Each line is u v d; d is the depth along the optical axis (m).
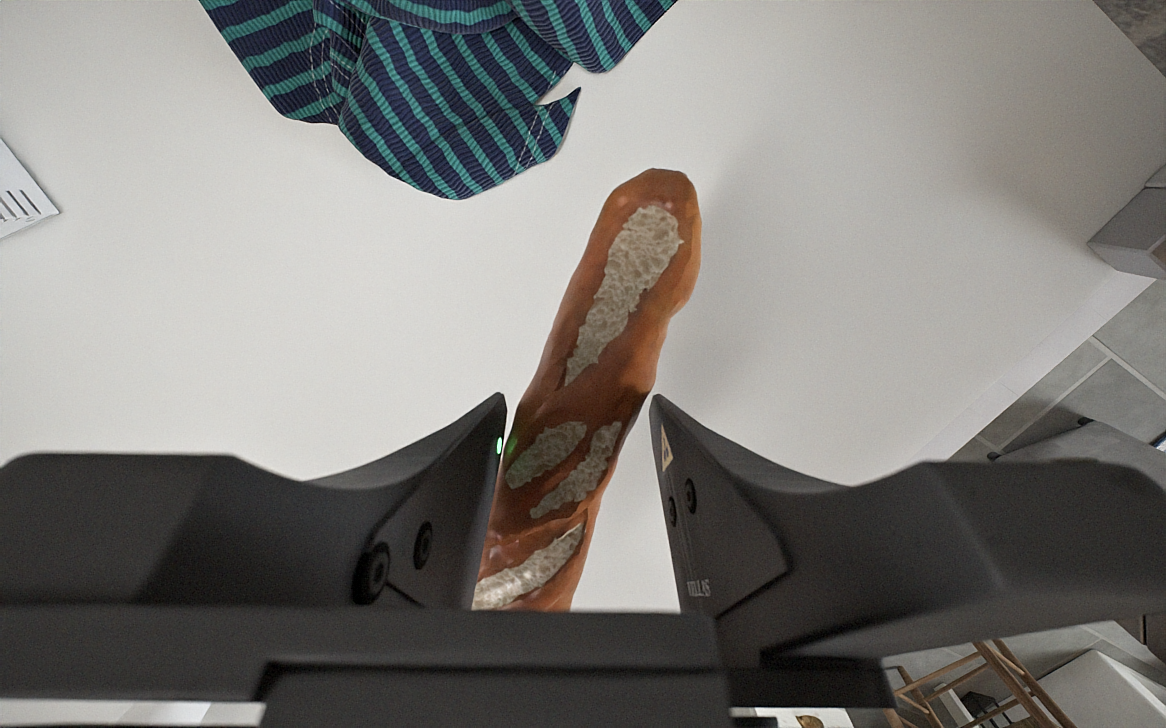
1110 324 1.184
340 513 0.054
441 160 0.251
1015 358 0.322
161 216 0.282
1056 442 1.274
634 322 0.132
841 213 0.280
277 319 0.312
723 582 0.084
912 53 0.244
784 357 0.322
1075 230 0.283
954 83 0.250
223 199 0.278
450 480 0.094
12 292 0.304
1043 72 0.247
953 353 0.320
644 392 0.139
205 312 0.310
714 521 0.088
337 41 0.230
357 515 0.058
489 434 0.127
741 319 0.310
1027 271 0.295
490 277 0.298
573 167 0.269
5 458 0.365
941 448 0.359
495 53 0.242
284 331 0.315
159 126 0.261
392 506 0.069
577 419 0.136
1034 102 0.253
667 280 0.131
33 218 0.274
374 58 0.226
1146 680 1.797
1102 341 1.205
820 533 0.053
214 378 0.332
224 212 0.281
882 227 0.283
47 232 0.287
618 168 0.269
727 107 0.255
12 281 0.301
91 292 0.304
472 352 0.322
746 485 0.074
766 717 0.058
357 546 0.059
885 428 0.348
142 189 0.276
